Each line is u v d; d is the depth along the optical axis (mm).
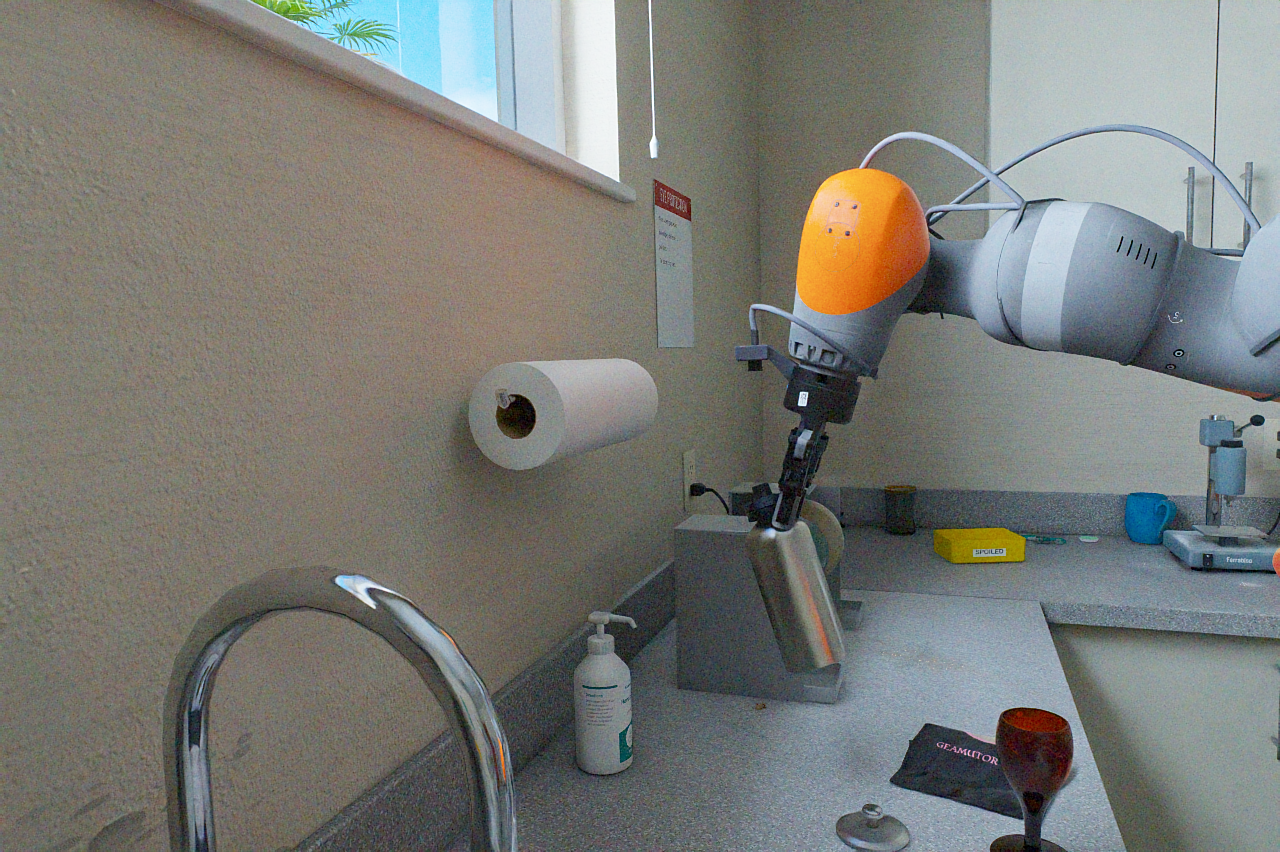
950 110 2111
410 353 804
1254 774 1516
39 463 476
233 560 605
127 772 528
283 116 649
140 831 534
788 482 905
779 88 2240
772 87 2246
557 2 1302
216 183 590
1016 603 1555
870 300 871
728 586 1166
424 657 409
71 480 493
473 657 913
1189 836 1560
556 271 1102
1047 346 797
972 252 891
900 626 1446
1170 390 2012
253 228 622
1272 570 1691
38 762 476
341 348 712
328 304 697
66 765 491
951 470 2188
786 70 2230
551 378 824
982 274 802
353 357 727
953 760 950
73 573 495
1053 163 1762
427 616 422
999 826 841
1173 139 841
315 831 680
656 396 1077
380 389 761
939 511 2190
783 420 2317
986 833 830
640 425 1047
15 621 464
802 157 2237
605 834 846
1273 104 1631
